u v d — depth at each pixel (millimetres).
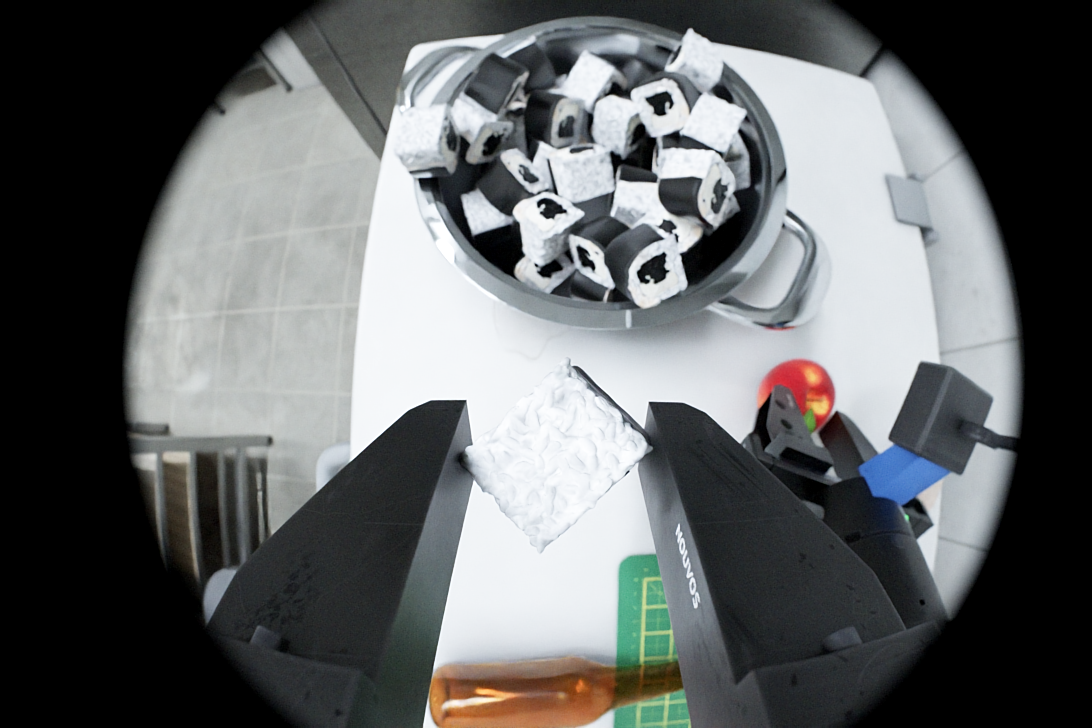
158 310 1219
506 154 240
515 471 89
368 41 453
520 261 273
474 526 306
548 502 86
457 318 324
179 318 1213
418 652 57
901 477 149
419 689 55
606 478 87
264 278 1224
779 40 445
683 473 80
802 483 183
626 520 306
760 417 257
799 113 347
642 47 269
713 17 427
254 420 1170
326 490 72
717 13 418
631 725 283
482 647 295
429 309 325
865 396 316
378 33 442
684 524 71
